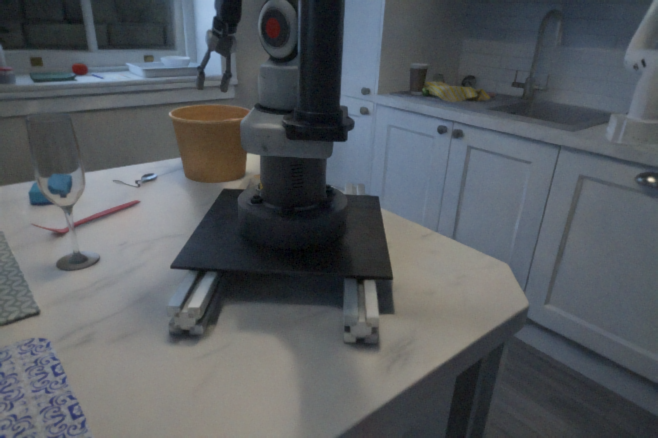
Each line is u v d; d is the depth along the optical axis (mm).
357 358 531
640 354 1615
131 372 497
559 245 1741
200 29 2483
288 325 581
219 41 795
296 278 683
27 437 415
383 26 2140
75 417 436
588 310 1725
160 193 967
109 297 621
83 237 774
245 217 679
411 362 528
